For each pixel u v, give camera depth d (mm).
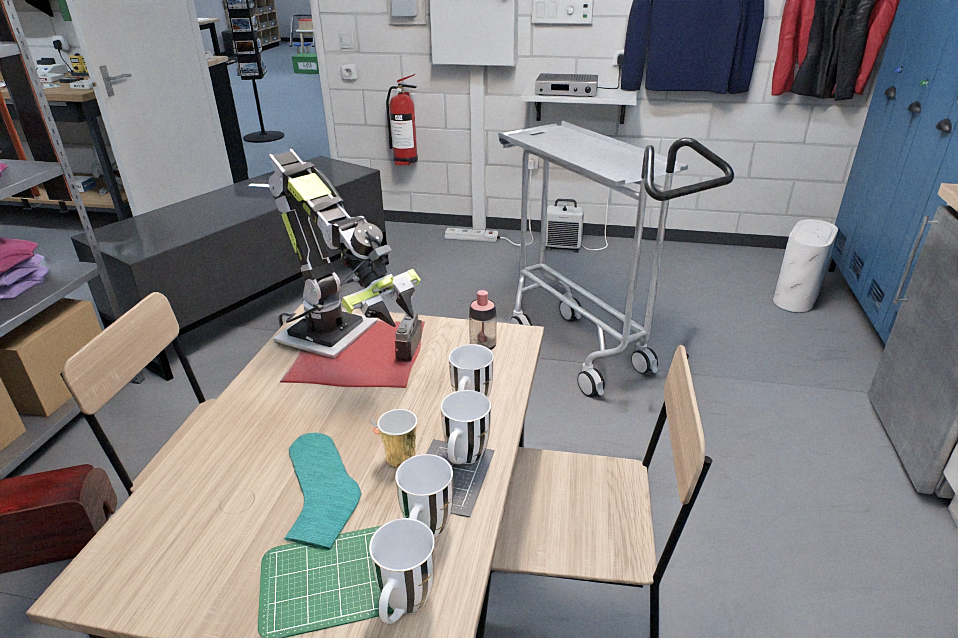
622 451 2370
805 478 2243
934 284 2136
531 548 1454
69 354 2455
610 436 2441
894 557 1957
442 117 3870
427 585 962
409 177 4111
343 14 3681
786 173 3638
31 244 2361
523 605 1832
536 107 3601
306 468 1261
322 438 1336
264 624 982
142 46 3558
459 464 1235
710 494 2184
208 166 4206
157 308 1732
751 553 1976
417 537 1009
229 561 1085
